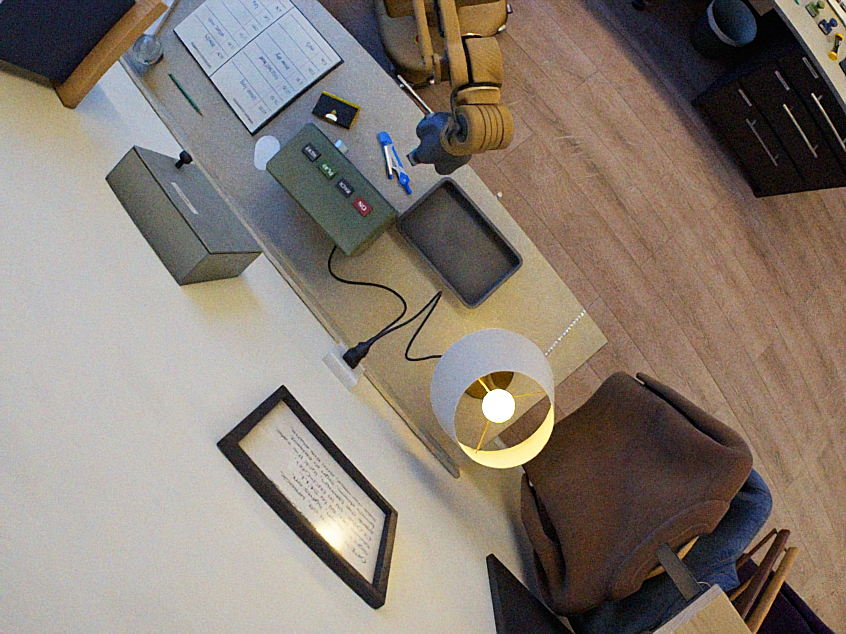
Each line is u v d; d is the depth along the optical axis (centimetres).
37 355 35.9
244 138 120.3
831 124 123.3
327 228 108.8
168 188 69.1
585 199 208.2
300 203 108.7
